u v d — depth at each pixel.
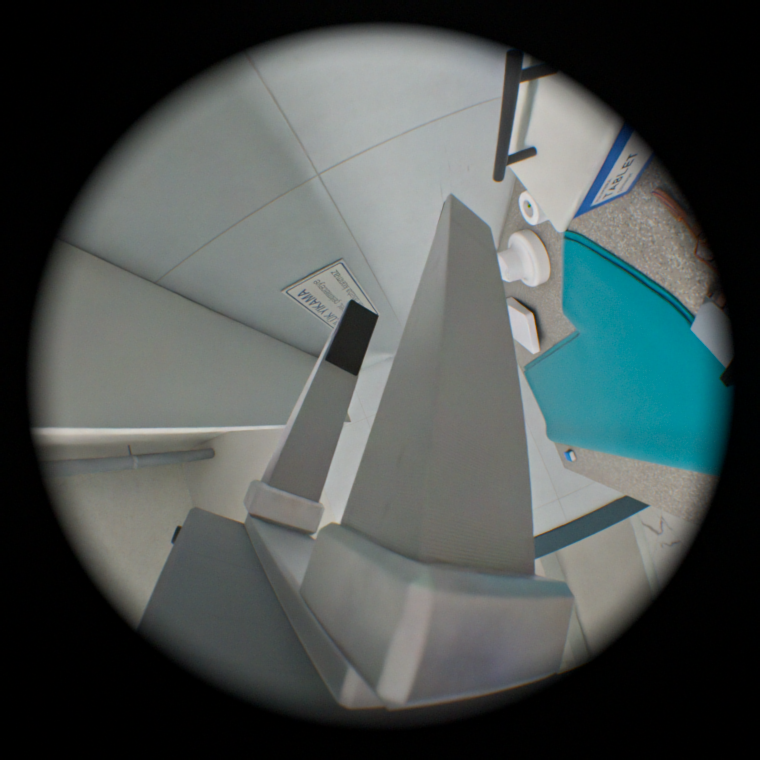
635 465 0.437
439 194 0.438
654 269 0.259
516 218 0.514
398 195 0.412
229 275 0.435
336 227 0.432
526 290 0.626
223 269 0.417
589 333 0.434
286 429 0.113
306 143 0.282
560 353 0.572
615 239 0.298
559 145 0.198
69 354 0.222
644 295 0.281
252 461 1.363
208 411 0.391
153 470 1.280
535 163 0.242
